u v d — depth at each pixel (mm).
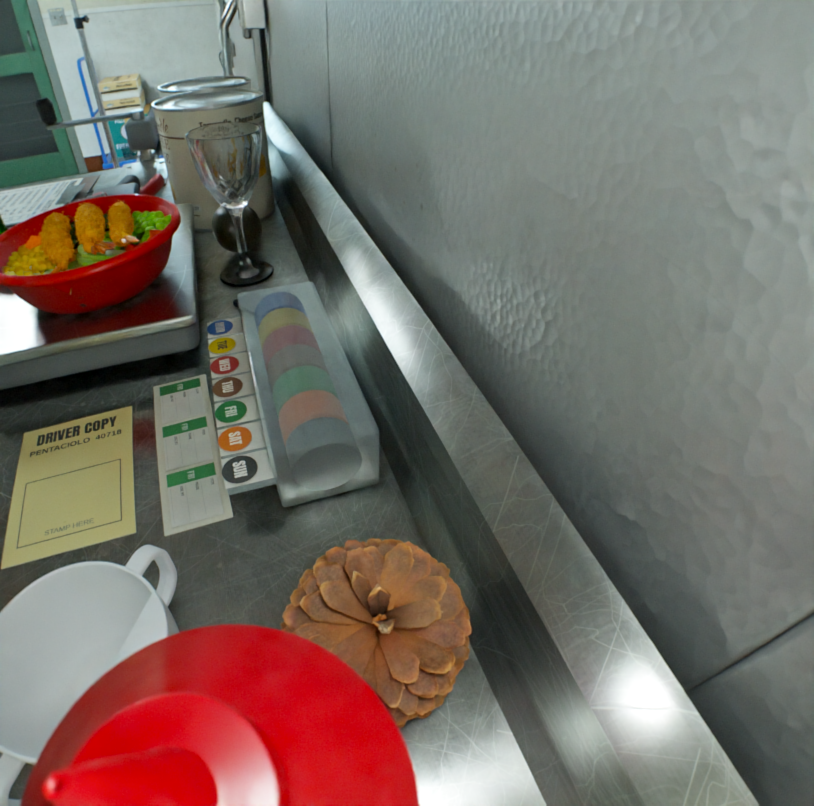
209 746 66
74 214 483
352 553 199
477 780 222
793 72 106
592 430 230
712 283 149
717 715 177
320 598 204
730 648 167
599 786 185
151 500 341
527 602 222
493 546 248
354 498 353
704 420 164
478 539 267
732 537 160
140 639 210
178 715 69
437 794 217
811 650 134
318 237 538
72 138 3429
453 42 262
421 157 346
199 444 382
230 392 381
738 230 135
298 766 72
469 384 299
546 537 227
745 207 130
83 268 367
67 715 86
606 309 202
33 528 314
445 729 241
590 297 210
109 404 412
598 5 159
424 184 352
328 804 70
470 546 282
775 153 117
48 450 368
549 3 182
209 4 3190
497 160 253
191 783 57
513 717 242
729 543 162
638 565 214
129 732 66
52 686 229
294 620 205
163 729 67
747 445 148
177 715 69
